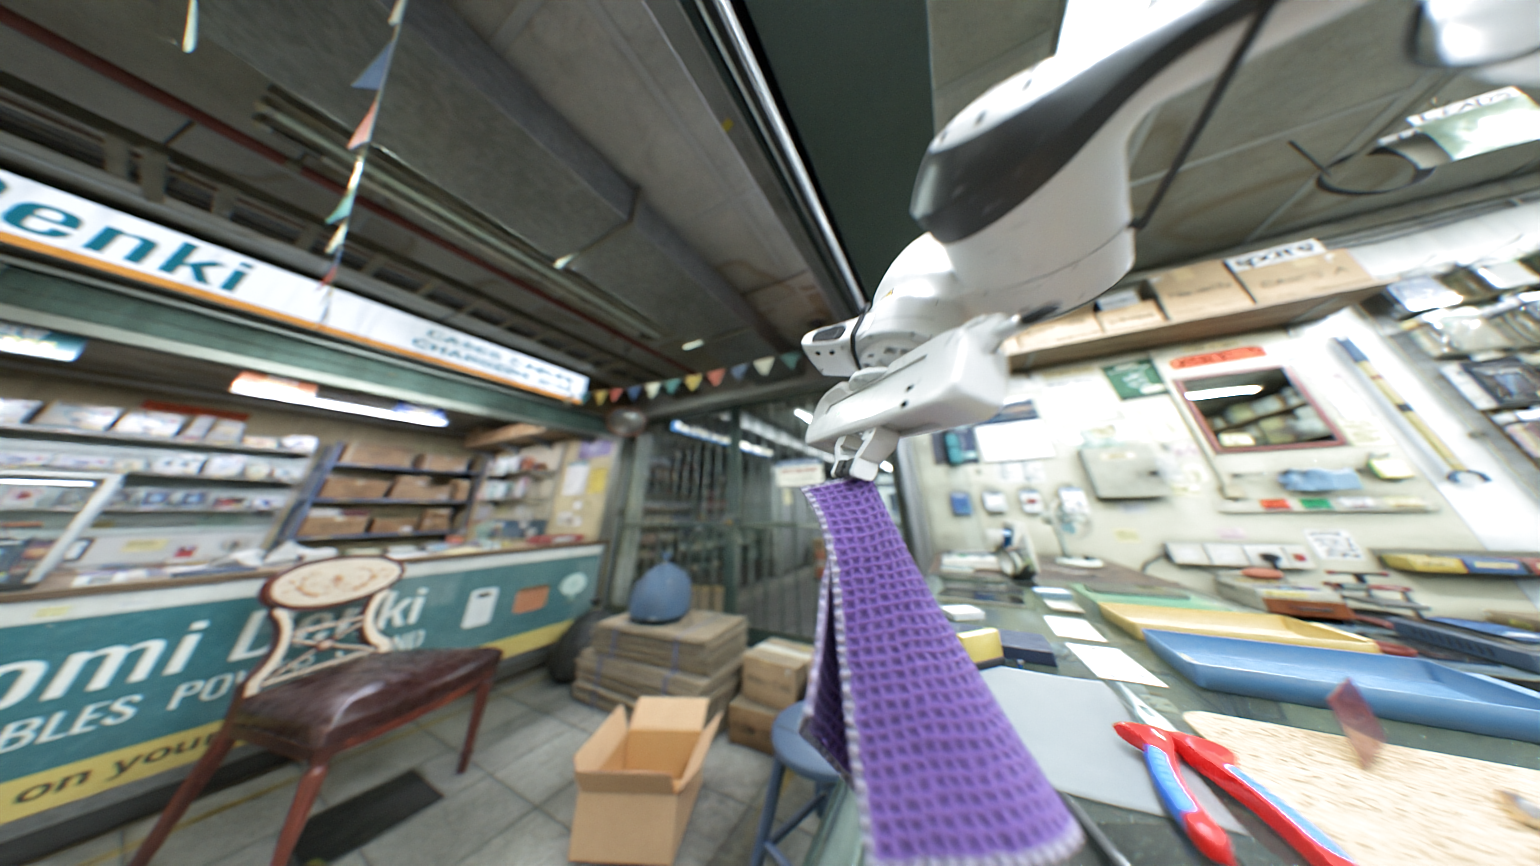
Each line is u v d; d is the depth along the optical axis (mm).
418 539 3606
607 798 899
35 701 927
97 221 1089
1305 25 129
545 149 822
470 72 697
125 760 1006
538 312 1779
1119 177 175
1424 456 1009
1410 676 354
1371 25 758
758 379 2265
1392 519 997
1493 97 686
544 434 3153
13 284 1006
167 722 1067
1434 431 1016
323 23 607
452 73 678
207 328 1268
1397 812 204
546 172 877
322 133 829
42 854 897
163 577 1141
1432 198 1184
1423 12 157
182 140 950
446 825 963
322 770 833
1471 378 979
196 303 1245
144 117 894
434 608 1644
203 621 1150
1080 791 223
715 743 1288
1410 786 222
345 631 1230
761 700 1346
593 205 972
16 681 914
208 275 1244
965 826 141
